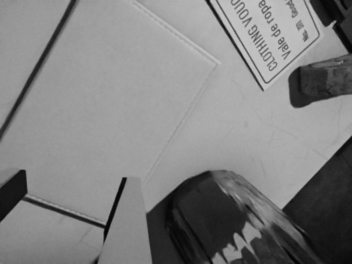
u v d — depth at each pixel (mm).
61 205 192
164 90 191
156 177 217
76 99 175
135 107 188
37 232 200
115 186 200
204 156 225
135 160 199
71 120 178
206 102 212
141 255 67
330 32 228
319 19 222
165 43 182
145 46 179
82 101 177
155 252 236
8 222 192
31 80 172
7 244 196
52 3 164
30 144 174
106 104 182
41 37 167
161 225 231
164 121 197
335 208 1685
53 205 191
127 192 96
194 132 216
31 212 195
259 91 223
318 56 231
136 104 188
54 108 173
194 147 220
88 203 197
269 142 241
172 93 193
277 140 243
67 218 204
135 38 176
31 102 168
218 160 230
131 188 99
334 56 236
